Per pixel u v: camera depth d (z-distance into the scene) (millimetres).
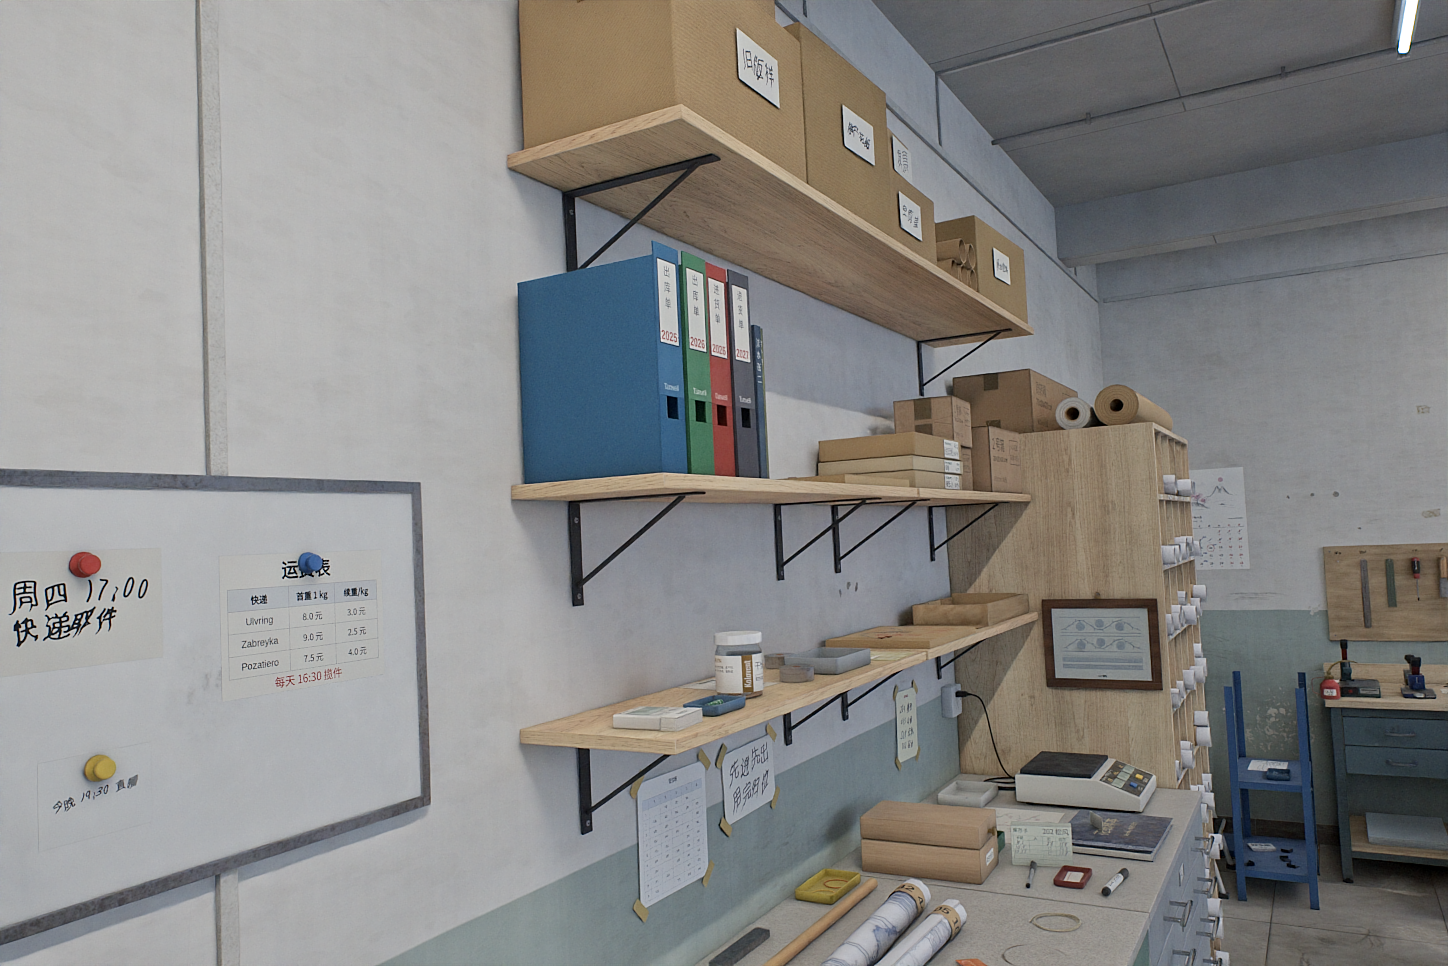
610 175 1546
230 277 1105
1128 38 3165
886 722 2634
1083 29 3094
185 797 1014
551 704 1514
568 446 1435
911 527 2884
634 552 1720
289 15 1192
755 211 1748
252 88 1143
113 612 965
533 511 1506
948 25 3032
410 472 1307
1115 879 2076
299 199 1188
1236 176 4449
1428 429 4916
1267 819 5220
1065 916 1930
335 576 1184
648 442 1368
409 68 1349
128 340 1006
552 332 1452
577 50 1450
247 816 1070
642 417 1374
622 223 1750
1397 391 4981
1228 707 4436
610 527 1666
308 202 1198
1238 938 4012
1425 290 4932
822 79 1817
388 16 1323
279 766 1106
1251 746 5264
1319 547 5131
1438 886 4463
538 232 1556
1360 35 3216
